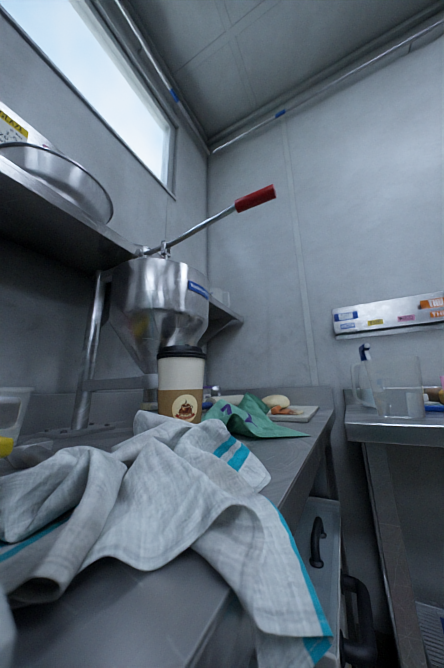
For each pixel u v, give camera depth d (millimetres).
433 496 819
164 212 1232
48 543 140
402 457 881
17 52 691
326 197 1280
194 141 1680
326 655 261
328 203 1266
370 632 365
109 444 439
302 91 1536
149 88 1315
